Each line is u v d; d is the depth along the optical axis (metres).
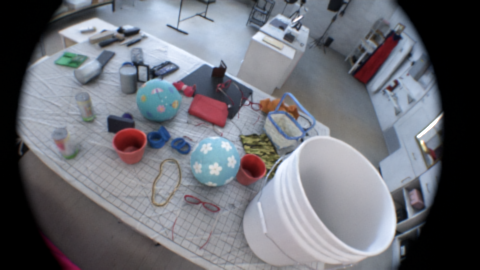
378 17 5.252
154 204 0.599
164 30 3.342
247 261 0.575
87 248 1.117
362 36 5.874
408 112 3.085
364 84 5.151
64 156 0.573
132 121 0.690
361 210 0.501
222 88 1.114
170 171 0.689
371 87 4.552
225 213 0.655
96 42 1.037
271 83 2.735
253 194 0.738
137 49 1.087
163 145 0.739
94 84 0.831
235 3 6.214
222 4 5.630
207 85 1.087
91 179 0.578
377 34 5.625
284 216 0.411
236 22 4.840
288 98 3.144
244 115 1.025
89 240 1.152
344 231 0.522
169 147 0.752
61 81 0.778
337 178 0.576
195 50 3.194
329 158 0.558
